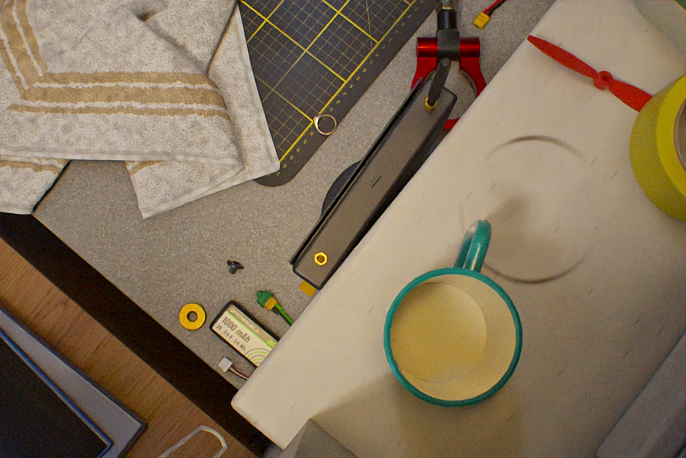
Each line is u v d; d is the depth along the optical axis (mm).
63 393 727
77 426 720
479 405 539
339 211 582
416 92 617
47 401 722
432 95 546
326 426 538
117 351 757
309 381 542
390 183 584
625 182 553
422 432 537
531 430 536
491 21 766
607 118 558
